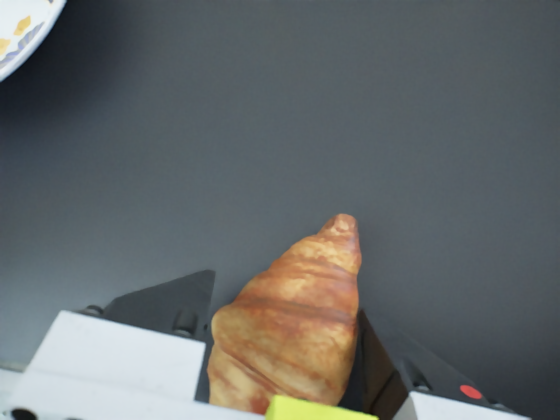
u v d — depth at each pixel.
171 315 0.158
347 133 0.259
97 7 0.287
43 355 0.126
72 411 0.115
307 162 0.256
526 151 0.251
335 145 0.257
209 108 0.267
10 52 0.258
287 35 0.276
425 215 0.245
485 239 0.240
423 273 0.238
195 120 0.265
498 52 0.266
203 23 0.281
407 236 0.243
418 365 0.176
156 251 0.248
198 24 0.281
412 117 0.259
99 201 0.256
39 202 0.258
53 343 0.129
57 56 0.280
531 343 0.227
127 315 0.150
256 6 0.282
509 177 0.248
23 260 0.250
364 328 0.208
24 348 0.239
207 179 0.256
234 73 0.271
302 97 0.265
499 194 0.246
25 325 0.242
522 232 0.240
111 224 0.253
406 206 0.247
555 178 0.246
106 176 0.260
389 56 0.269
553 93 0.258
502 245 0.239
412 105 0.261
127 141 0.264
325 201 0.250
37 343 0.239
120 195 0.257
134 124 0.267
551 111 0.256
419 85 0.263
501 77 0.262
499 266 0.237
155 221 0.252
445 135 0.255
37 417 0.115
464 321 0.231
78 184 0.259
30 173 0.263
